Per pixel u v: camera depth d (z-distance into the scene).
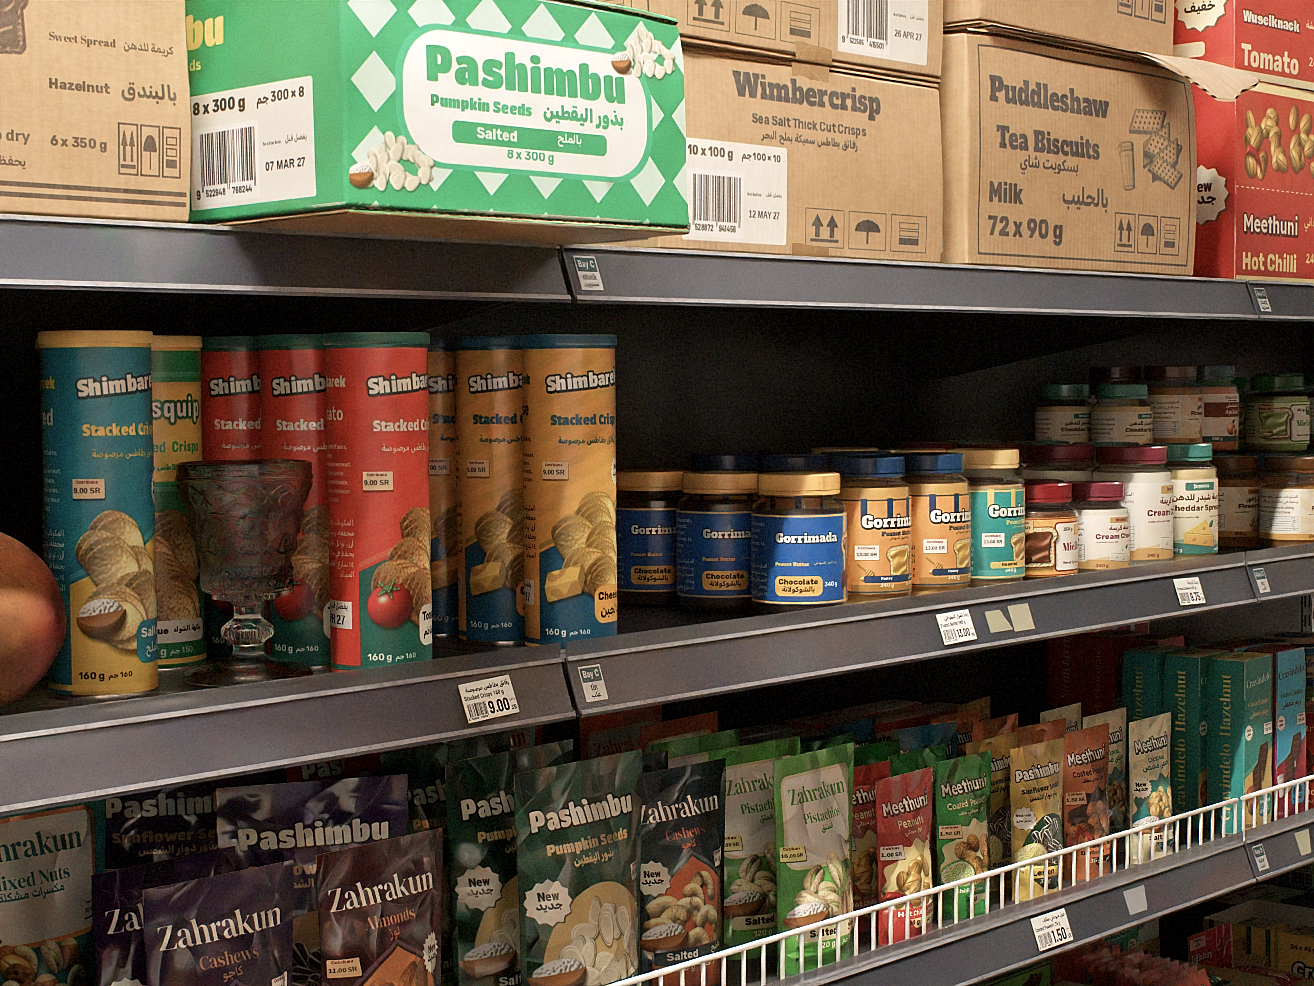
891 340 2.549
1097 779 2.174
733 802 1.870
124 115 1.298
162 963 1.379
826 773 1.866
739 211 1.718
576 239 1.513
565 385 1.598
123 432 1.388
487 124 1.345
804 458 1.922
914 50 1.880
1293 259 2.381
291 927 1.453
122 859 1.685
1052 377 2.798
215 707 1.347
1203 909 2.995
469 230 1.414
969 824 2.011
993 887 2.109
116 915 1.427
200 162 1.360
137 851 1.686
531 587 1.620
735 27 1.704
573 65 1.398
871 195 1.841
